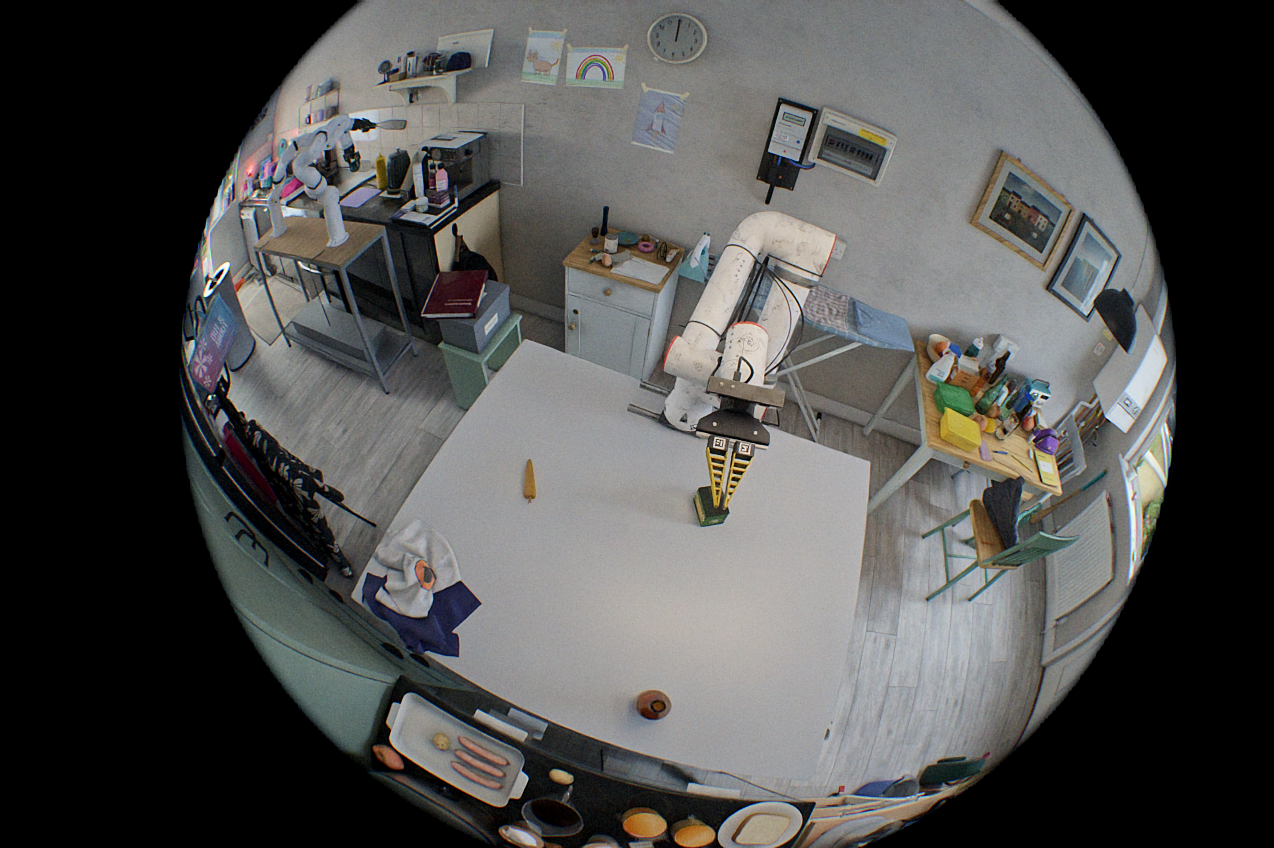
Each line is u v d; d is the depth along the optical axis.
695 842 0.453
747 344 0.787
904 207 1.648
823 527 1.158
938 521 2.214
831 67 1.324
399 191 1.938
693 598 0.978
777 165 1.668
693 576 1.016
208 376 1.081
